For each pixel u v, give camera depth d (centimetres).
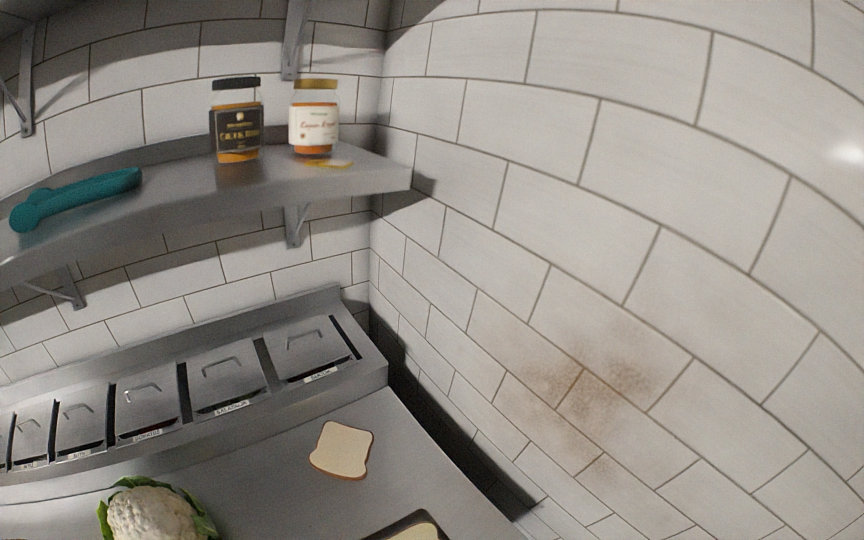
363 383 56.6
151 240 37.9
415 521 38.3
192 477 34.0
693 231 21.0
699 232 20.5
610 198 27.0
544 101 29.3
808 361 12.1
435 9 36.2
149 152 30.8
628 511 30.2
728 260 18.7
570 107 27.2
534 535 49.4
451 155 43.2
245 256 52.8
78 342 30.7
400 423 54.9
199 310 50.3
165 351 46.3
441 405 65.1
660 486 26.1
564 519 41.3
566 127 28.4
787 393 13.9
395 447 50.2
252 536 29.6
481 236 42.9
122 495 17.4
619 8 18.6
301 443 47.0
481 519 39.6
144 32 20.5
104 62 18.1
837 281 9.5
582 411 35.3
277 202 27.9
